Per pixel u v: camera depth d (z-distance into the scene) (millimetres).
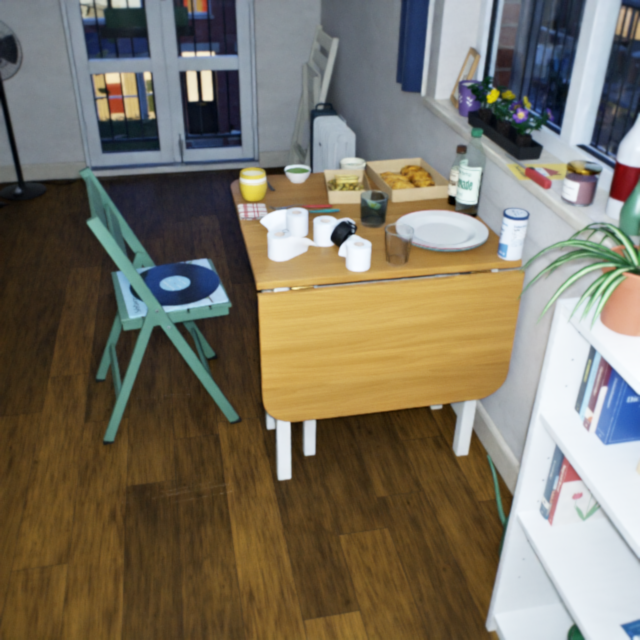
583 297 1156
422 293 1927
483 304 1986
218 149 4654
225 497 2203
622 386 1282
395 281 1909
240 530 2092
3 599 1883
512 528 1621
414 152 2873
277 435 2172
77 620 1832
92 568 1971
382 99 3232
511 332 2054
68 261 3538
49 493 2208
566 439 1370
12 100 4213
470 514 2156
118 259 2054
